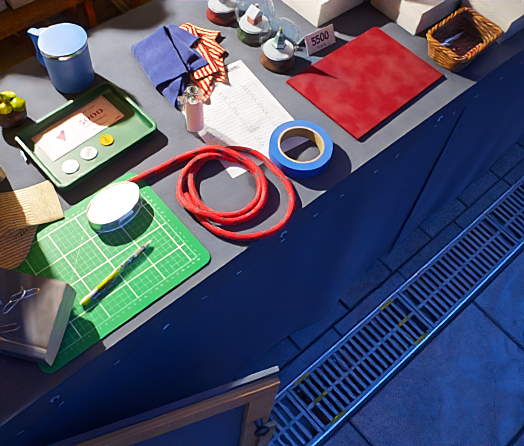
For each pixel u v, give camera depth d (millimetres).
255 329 1411
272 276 1182
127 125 1013
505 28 1182
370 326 1900
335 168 1003
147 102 1050
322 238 1232
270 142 989
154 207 931
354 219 1268
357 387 1714
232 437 1255
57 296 774
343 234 1295
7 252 864
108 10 2502
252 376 889
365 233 1459
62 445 812
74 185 934
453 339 1816
